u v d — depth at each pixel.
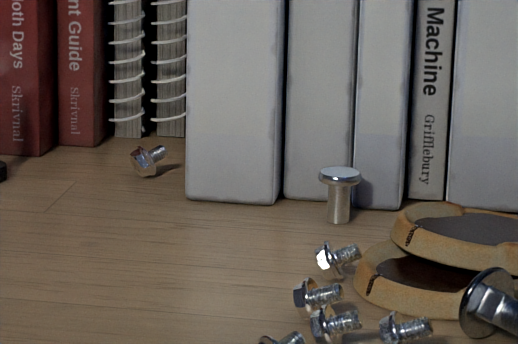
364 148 0.527
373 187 0.531
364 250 0.491
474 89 0.519
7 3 0.579
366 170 0.530
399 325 0.401
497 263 0.443
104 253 0.482
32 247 0.487
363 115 0.524
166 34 0.618
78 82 0.604
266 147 0.529
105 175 0.571
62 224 0.511
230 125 0.529
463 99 0.521
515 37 0.512
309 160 0.538
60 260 0.475
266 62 0.520
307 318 0.426
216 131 0.530
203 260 0.478
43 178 0.565
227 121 0.529
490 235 0.460
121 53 0.618
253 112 0.526
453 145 0.527
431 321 0.430
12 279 0.457
